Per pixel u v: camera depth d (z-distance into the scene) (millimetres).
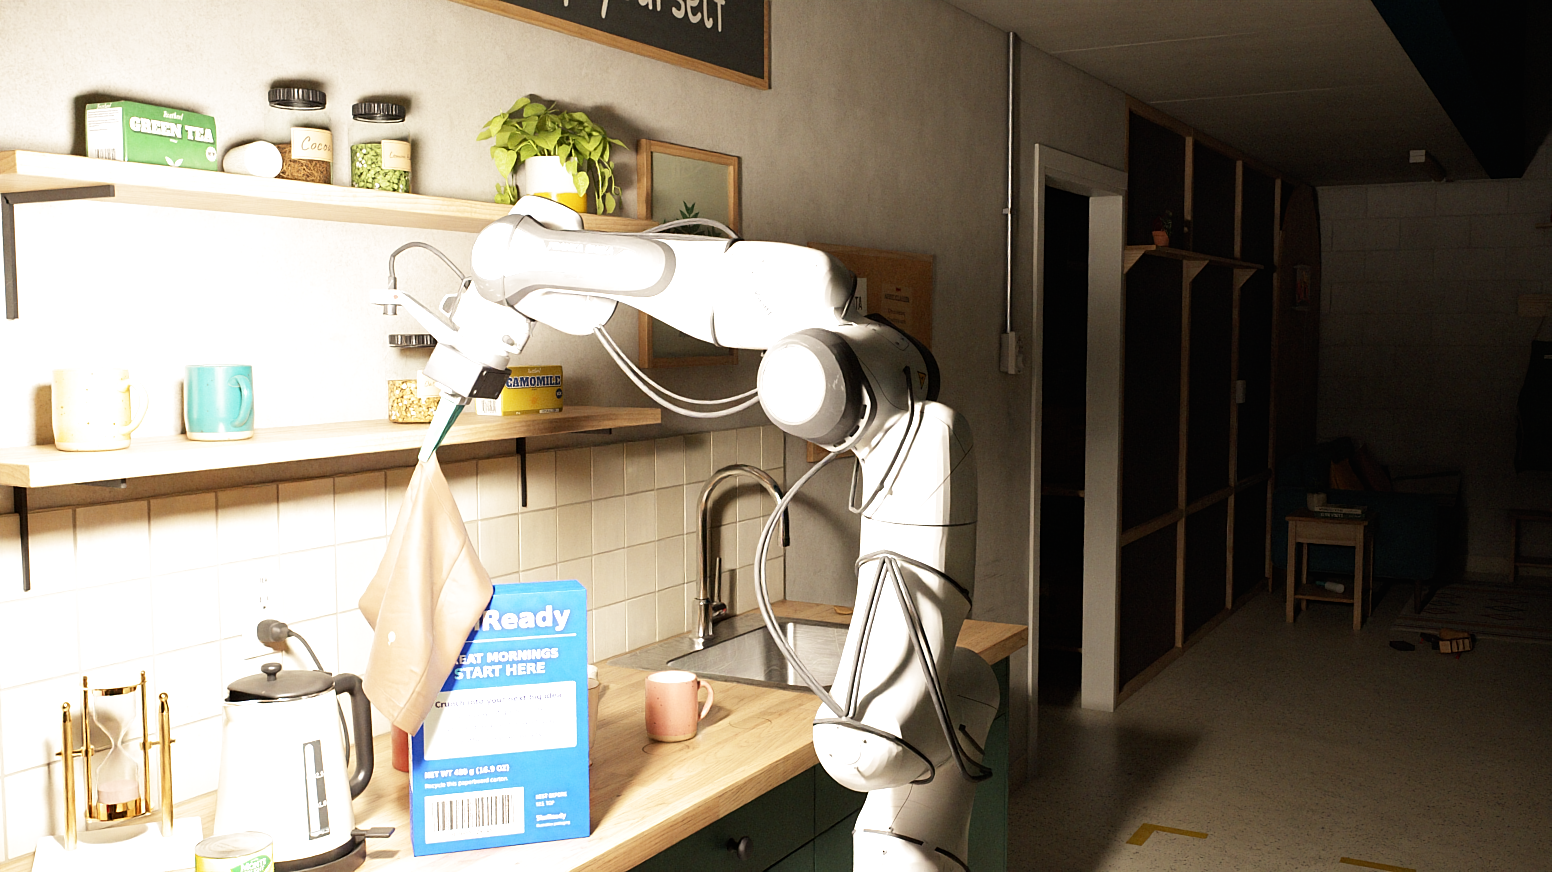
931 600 1303
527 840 1728
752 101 3090
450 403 1645
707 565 2984
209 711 1909
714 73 2924
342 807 1643
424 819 1687
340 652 2108
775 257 1388
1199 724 5499
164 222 1831
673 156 2816
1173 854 4143
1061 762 5020
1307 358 8913
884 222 3687
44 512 1695
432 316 1651
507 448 2431
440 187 2266
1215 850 4174
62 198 1585
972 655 1426
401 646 1613
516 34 2410
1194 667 6420
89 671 1754
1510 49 7260
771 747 2126
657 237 1546
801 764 2132
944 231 4029
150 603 1825
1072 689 6032
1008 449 4544
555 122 2389
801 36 3267
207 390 1726
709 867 1991
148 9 1799
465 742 1695
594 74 2601
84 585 1742
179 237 1852
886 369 1336
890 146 3701
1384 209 9052
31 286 1679
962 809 1360
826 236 3411
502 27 2379
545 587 1743
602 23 2589
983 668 1416
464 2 2276
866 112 3572
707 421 2981
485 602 1678
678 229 2841
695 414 1531
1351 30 4369
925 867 1328
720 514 3023
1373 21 4240
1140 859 4104
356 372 2127
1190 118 6206
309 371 2048
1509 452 8797
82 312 1737
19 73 1656
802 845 2238
